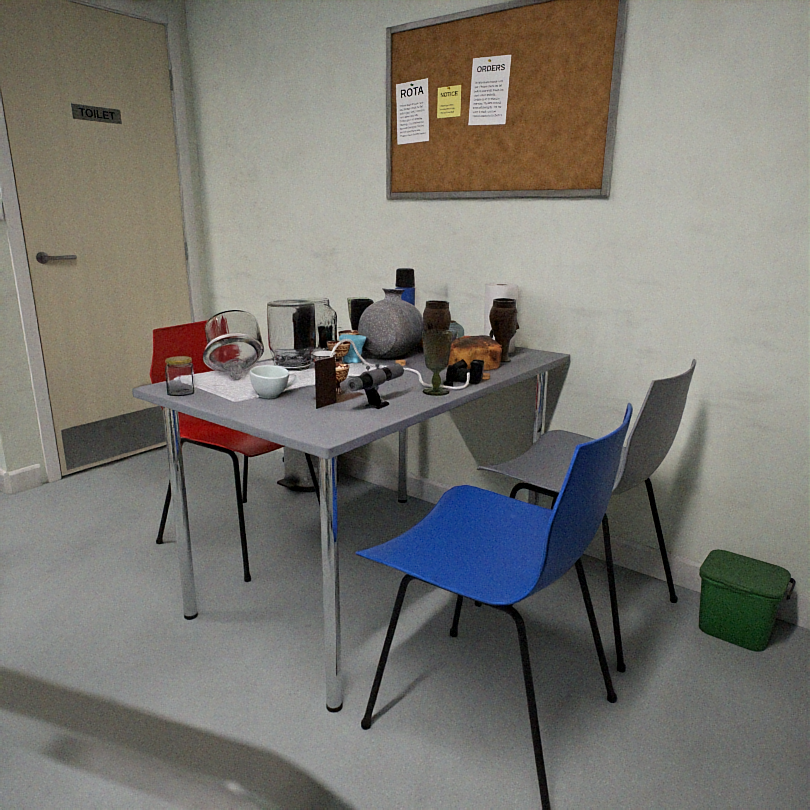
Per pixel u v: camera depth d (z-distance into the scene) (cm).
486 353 197.1
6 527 253.3
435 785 140.5
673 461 210.1
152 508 270.1
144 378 324.0
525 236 224.6
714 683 171.6
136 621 195.8
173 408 165.3
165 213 316.8
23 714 33.1
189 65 312.8
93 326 298.8
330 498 144.1
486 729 155.7
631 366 211.7
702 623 191.9
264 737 153.0
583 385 223.6
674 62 184.6
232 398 166.0
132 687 168.8
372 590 212.5
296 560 230.5
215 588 213.1
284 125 283.5
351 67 254.4
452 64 225.6
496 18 212.3
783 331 182.6
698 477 206.3
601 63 195.3
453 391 175.5
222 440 214.1
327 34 258.1
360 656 180.9
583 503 121.6
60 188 276.8
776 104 172.0
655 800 137.4
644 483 217.8
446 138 233.5
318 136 272.8
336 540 148.0
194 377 186.8
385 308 205.3
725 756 148.7
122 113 291.7
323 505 144.8
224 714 159.9
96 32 276.9
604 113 197.9
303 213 288.2
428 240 250.0
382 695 166.4
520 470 191.4
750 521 199.5
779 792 139.6
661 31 184.9
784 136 172.5
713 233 188.1
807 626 194.6
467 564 142.3
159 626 193.5
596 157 202.3
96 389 305.5
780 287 180.7
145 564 227.3
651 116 191.4
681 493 210.8
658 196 195.1
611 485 136.7
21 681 35.3
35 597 207.7
